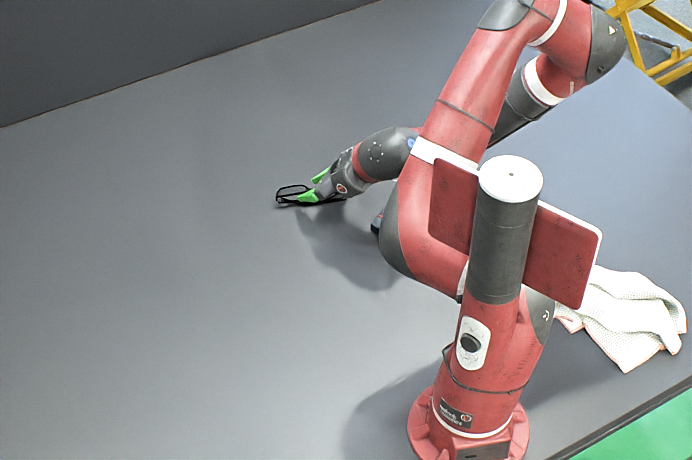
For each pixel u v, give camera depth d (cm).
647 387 181.0
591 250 132.8
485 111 157.1
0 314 191.2
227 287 196.5
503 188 128.8
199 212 210.4
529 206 130.2
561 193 215.2
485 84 156.2
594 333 189.0
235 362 184.2
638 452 239.6
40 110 230.9
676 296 195.7
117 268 199.5
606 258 202.5
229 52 248.1
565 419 176.3
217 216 209.6
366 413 177.0
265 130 228.2
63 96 231.8
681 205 213.1
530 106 175.7
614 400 179.0
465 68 157.9
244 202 212.5
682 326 188.2
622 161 222.3
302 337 188.3
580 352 186.4
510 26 155.4
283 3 247.9
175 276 198.3
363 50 249.1
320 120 230.8
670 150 225.0
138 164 220.2
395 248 158.9
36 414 175.9
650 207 212.6
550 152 224.1
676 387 182.5
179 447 171.8
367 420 176.0
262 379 181.7
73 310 192.1
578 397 179.5
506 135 185.3
